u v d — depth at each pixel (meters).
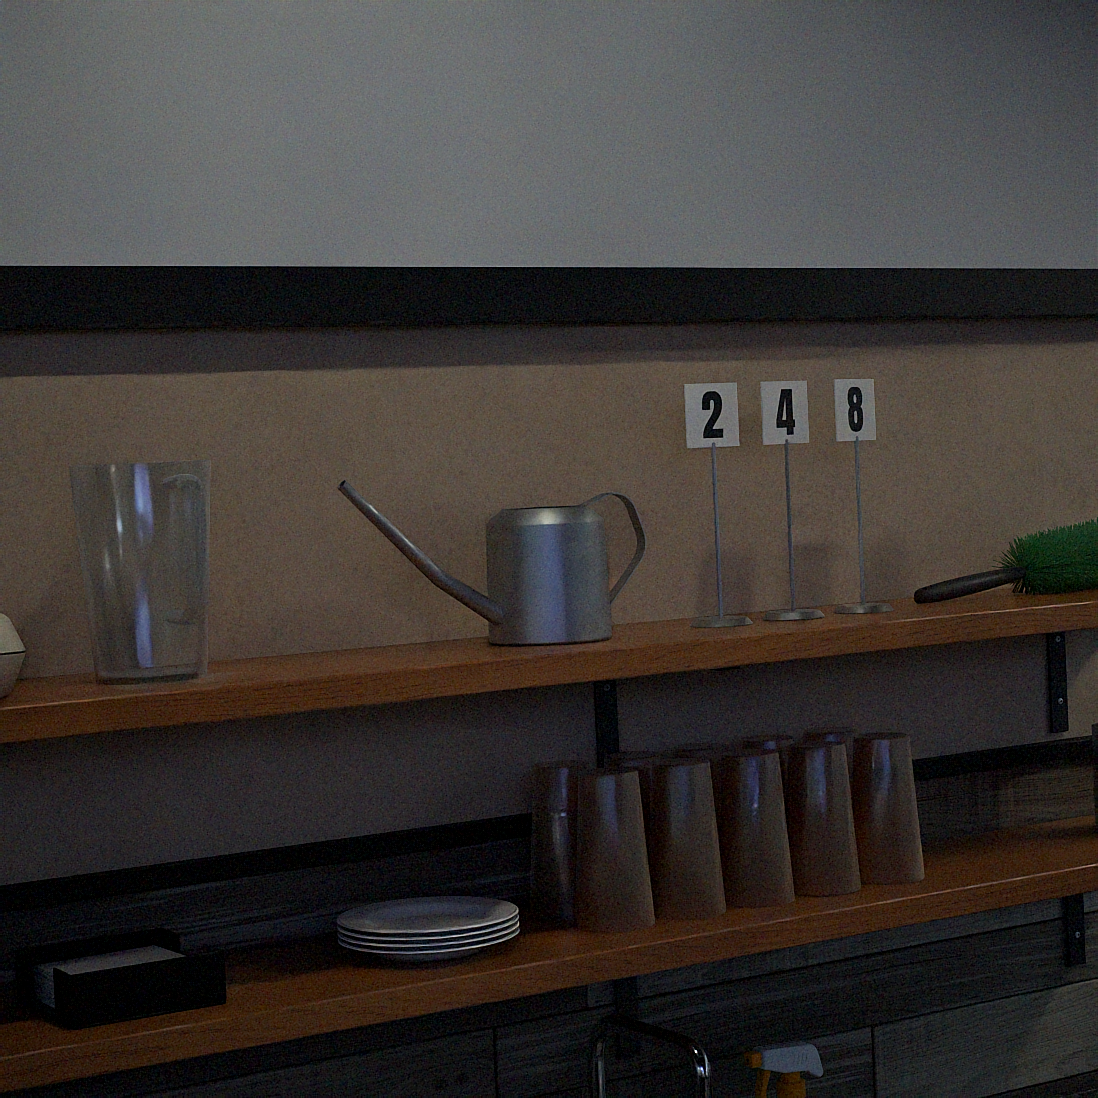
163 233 2.349
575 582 2.421
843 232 2.798
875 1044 2.873
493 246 2.548
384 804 2.533
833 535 2.848
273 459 2.460
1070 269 2.990
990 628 2.614
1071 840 2.864
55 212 2.291
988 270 2.918
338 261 2.451
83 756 2.355
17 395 2.316
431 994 2.250
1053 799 3.023
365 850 2.492
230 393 2.434
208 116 2.373
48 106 2.286
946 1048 2.932
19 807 2.321
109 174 2.319
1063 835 2.902
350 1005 2.205
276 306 2.416
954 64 2.885
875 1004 2.872
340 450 2.501
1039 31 2.957
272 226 2.411
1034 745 2.994
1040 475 3.022
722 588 2.763
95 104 2.311
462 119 2.526
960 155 2.892
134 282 2.335
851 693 2.865
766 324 2.792
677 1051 2.400
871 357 2.876
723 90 2.705
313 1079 2.481
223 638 2.433
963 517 2.955
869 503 2.876
